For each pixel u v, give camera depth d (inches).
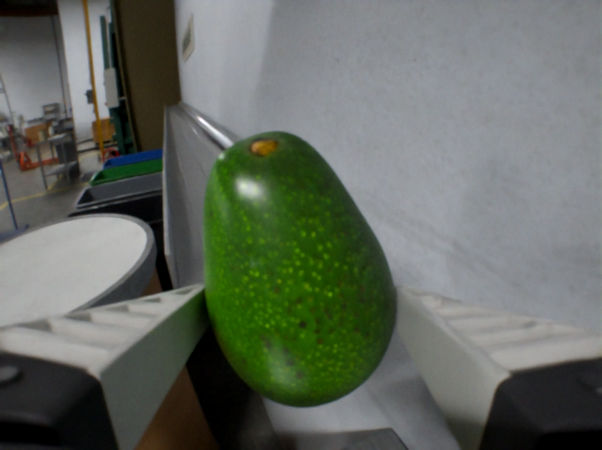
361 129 10.14
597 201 3.94
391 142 8.86
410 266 9.14
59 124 640.39
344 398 15.92
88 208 56.38
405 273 9.42
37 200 170.98
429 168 7.67
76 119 453.96
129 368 2.10
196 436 33.36
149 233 30.15
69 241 30.45
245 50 21.02
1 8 519.12
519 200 5.42
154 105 117.08
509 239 5.80
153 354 2.52
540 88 4.44
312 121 13.40
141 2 100.33
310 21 11.58
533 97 4.62
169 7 104.82
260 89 19.38
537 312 5.31
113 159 100.09
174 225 13.81
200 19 40.14
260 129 20.98
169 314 2.98
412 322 3.43
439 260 7.94
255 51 18.92
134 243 29.37
